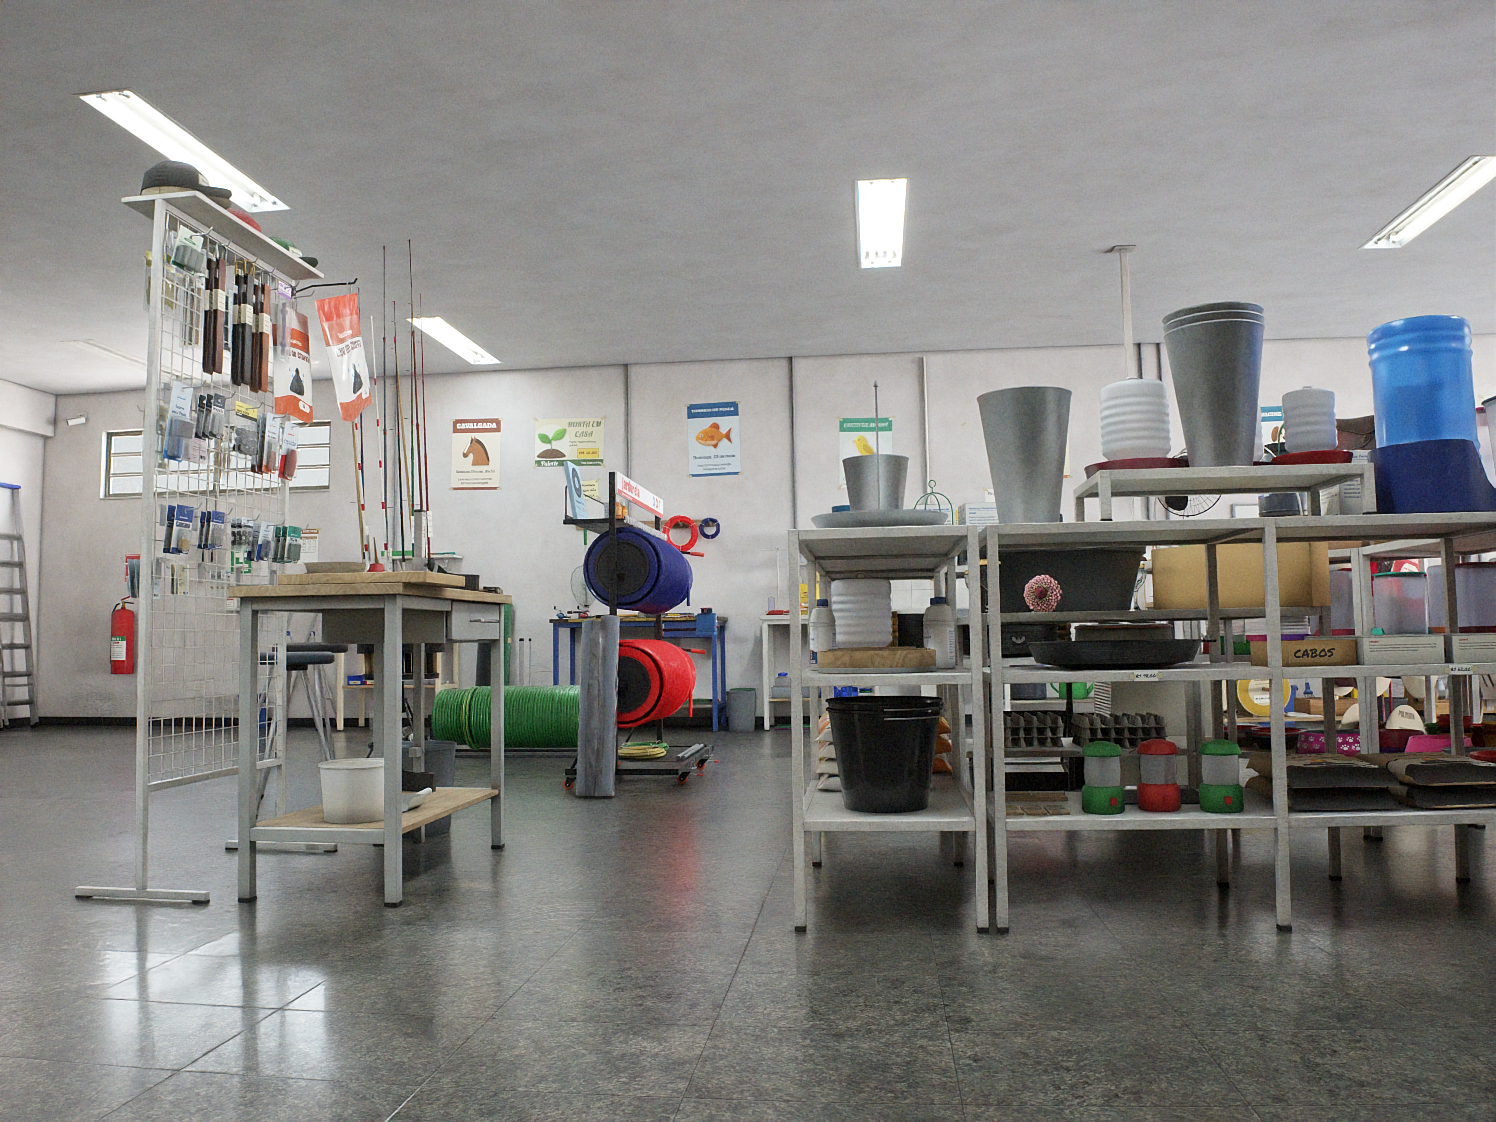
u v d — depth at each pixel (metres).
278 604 2.927
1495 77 4.332
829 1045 1.830
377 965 2.312
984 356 8.688
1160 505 8.448
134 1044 1.825
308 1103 1.598
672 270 6.721
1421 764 2.545
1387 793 2.509
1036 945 2.398
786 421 8.825
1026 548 3.018
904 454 8.700
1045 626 4.217
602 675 4.911
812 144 5.009
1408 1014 1.868
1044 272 6.840
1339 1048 1.731
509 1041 1.863
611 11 3.891
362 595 2.903
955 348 8.658
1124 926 2.532
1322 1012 1.902
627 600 5.110
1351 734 3.589
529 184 5.395
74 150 4.824
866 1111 1.564
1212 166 5.257
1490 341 8.255
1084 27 4.023
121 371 8.823
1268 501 3.898
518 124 4.752
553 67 4.275
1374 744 3.455
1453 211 5.795
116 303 7.056
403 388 9.212
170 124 4.669
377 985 2.174
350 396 3.839
